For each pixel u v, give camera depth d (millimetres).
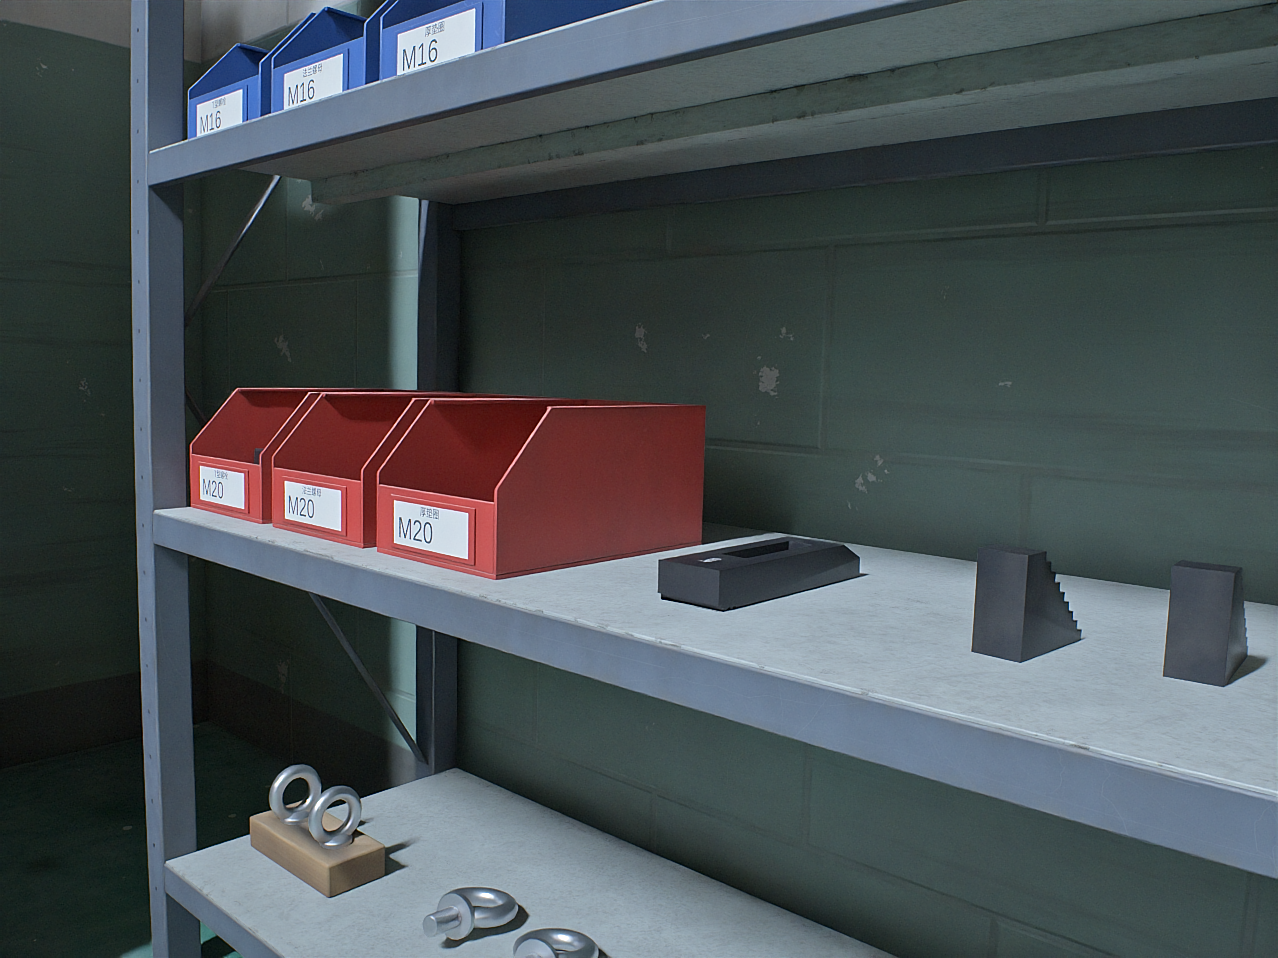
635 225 1139
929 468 922
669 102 775
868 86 683
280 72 905
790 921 1004
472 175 968
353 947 936
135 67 1016
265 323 1691
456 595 714
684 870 1105
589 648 629
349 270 1517
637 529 856
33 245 1624
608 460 823
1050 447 849
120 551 1771
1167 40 559
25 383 1634
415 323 1417
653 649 594
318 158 1016
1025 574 556
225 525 960
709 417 1086
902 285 929
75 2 1633
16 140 1590
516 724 1323
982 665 555
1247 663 568
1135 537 807
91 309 1700
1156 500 795
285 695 1718
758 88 729
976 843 911
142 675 1085
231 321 1769
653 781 1169
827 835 1016
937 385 913
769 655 566
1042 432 852
